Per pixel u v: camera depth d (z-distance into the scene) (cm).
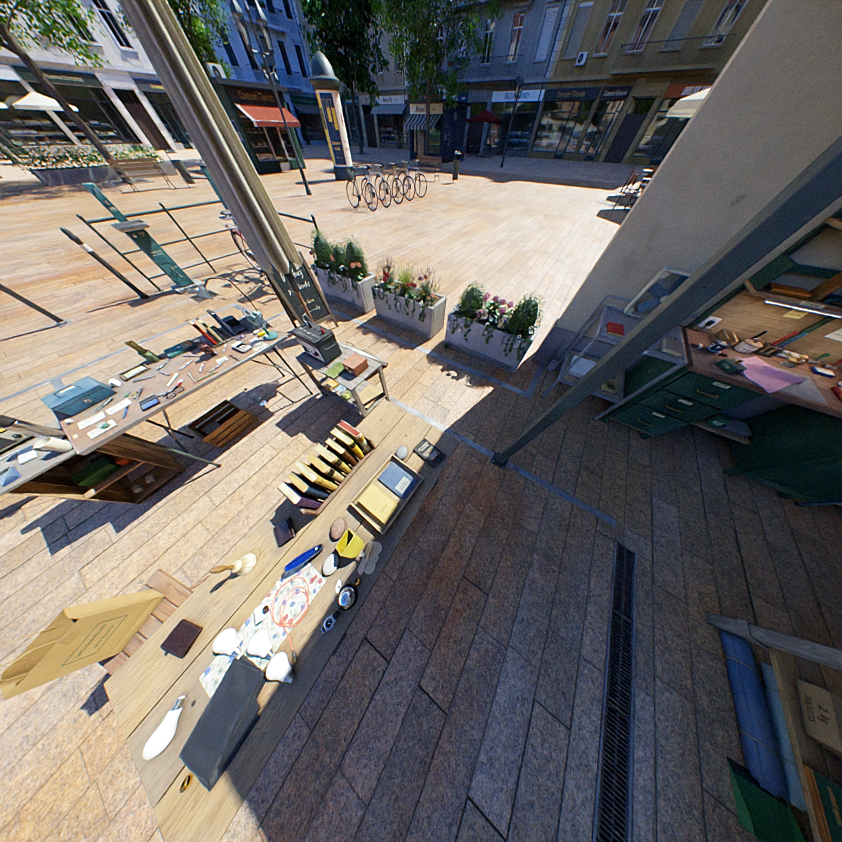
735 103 101.9
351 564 80.4
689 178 122.2
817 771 85.0
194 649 66.8
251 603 73.4
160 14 84.6
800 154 102.1
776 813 90.7
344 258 282.6
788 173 106.7
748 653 112.1
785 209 38.4
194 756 54.3
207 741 56.0
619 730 106.6
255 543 83.9
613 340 153.1
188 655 66.1
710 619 125.3
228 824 50.2
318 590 75.7
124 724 58.3
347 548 74.5
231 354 155.5
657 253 148.9
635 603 130.9
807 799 81.9
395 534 86.5
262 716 59.4
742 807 90.4
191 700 60.9
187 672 64.0
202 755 54.6
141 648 66.8
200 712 59.7
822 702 91.2
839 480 139.2
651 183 130.1
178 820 50.4
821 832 77.5
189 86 97.0
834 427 138.1
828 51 86.0
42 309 281.6
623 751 99.6
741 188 116.0
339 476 92.5
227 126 111.0
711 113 106.4
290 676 62.5
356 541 77.3
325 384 213.1
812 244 116.4
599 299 185.8
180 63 91.7
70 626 75.9
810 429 147.6
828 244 114.0
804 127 97.7
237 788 53.0
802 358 132.2
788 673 100.4
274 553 82.1
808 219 37.9
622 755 99.0
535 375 251.3
